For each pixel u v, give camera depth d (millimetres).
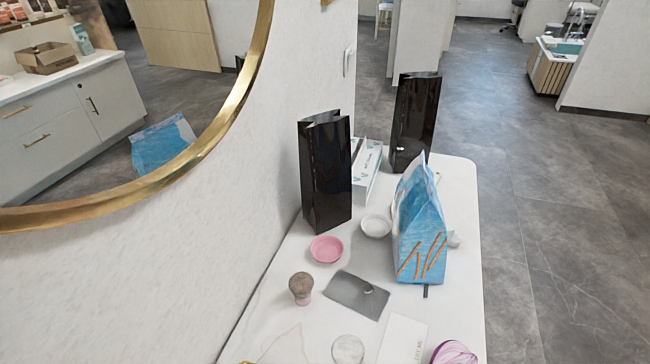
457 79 3823
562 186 2304
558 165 2499
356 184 809
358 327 599
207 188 463
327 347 571
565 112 3164
